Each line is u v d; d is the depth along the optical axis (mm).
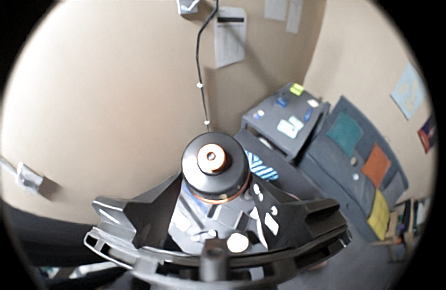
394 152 501
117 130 266
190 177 99
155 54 210
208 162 88
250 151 584
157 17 141
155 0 103
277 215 71
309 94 785
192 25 203
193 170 100
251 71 490
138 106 274
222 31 261
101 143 246
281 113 675
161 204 82
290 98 749
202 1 155
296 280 758
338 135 982
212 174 96
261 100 767
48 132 104
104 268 498
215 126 599
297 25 401
